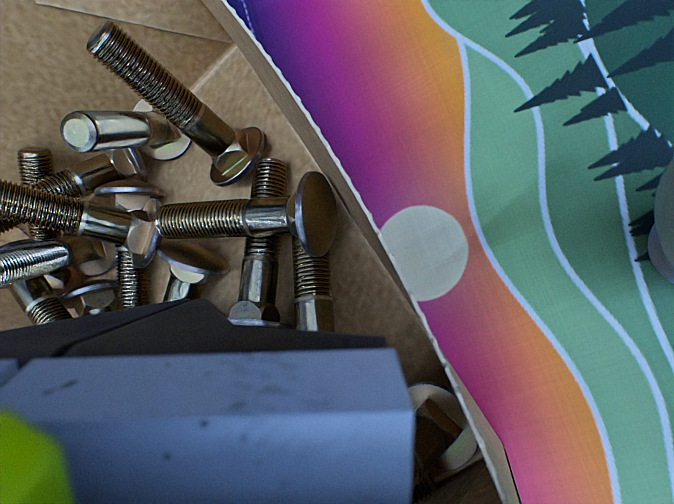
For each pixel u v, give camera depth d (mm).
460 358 129
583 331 118
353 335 59
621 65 120
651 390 111
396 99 144
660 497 108
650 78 117
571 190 122
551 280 122
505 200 128
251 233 136
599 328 116
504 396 124
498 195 129
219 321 75
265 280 141
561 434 117
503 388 124
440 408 121
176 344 58
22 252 147
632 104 118
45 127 167
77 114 124
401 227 140
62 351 58
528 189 126
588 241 119
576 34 125
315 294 134
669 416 109
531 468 119
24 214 135
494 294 127
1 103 154
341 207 148
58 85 158
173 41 162
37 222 138
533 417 120
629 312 114
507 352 125
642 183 115
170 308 94
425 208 137
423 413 119
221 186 156
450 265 133
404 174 141
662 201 69
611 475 112
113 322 77
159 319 79
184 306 97
